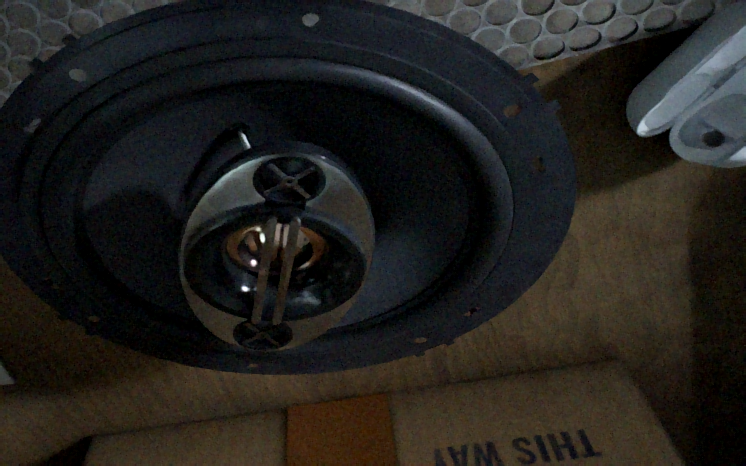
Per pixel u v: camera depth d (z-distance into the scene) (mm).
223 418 341
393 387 326
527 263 206
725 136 216
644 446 266
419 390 323
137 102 167
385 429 306
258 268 195
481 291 211
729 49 212
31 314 301
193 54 161
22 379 329
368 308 221
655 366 313
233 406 338
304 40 159
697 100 220
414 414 311
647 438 269
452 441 292
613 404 287
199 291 185
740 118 214
